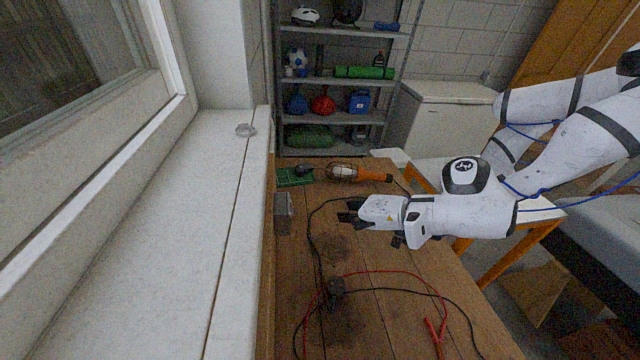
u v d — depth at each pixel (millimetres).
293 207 835
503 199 404
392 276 652
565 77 2635
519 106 693
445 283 646
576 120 414
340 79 2209
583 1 2124
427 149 2532
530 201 898
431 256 713
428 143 2480
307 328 535
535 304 1422
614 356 1130
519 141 779
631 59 425
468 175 446
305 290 603
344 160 1104
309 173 996
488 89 2485
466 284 649
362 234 761
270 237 483
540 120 692
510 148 796
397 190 954
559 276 1243
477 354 518
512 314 1482
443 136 2443
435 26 2362
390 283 635
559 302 1567
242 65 551
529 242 960
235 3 475
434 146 2516
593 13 2213
